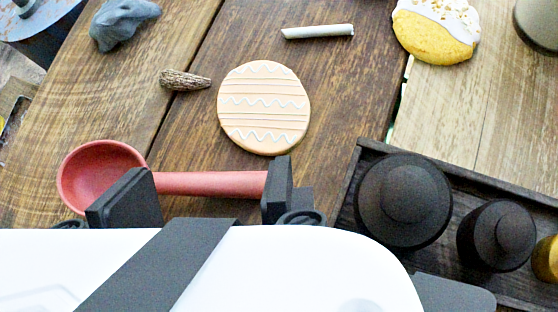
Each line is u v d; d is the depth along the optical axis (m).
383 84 0.304
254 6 0.353
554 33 0.249
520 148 0.266
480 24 0.303
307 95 0.314
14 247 0.057
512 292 0.226
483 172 0.267
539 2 0.238
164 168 0.319
